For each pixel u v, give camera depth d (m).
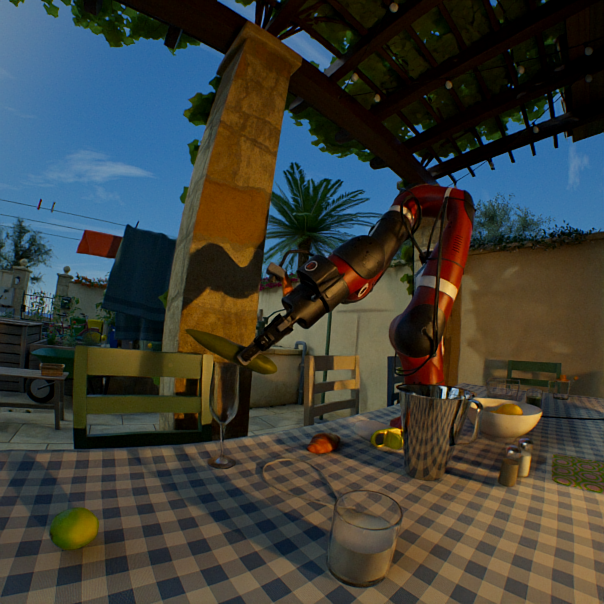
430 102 1.716
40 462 0.307
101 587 0.152
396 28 1.046
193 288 0.851
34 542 0.170
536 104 1.445
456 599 0.170
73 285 6.516
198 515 0.306
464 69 1.218
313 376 1.188
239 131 0.955
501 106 1.421
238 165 0.957
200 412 0.749
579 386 1.395
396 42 1.256
